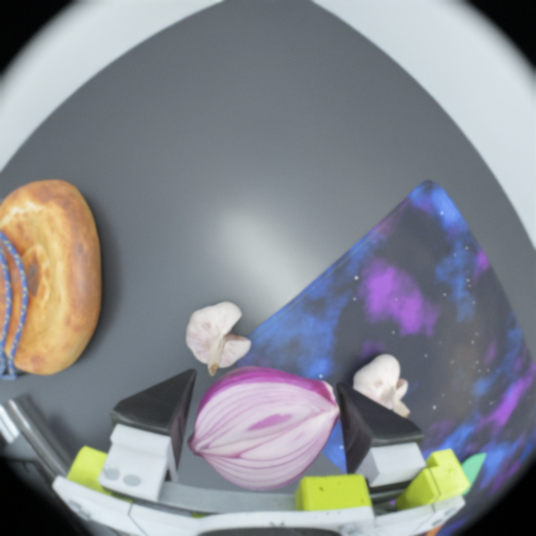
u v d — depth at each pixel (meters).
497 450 0.270
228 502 0.076
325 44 0.303
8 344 0.226
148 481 0.074
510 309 0.286
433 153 0.296
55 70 0.229
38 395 0.254
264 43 0.299
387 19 0.253
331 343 0.274
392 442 0.098
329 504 0.068
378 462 0.090
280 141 0.288
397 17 0.239
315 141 0.290
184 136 0.285
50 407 0.254
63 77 0.249
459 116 0.290
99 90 0.286
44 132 0.279
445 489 0.072
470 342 0.280
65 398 0.257
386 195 0.289
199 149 0.284
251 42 0.299
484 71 0.204
